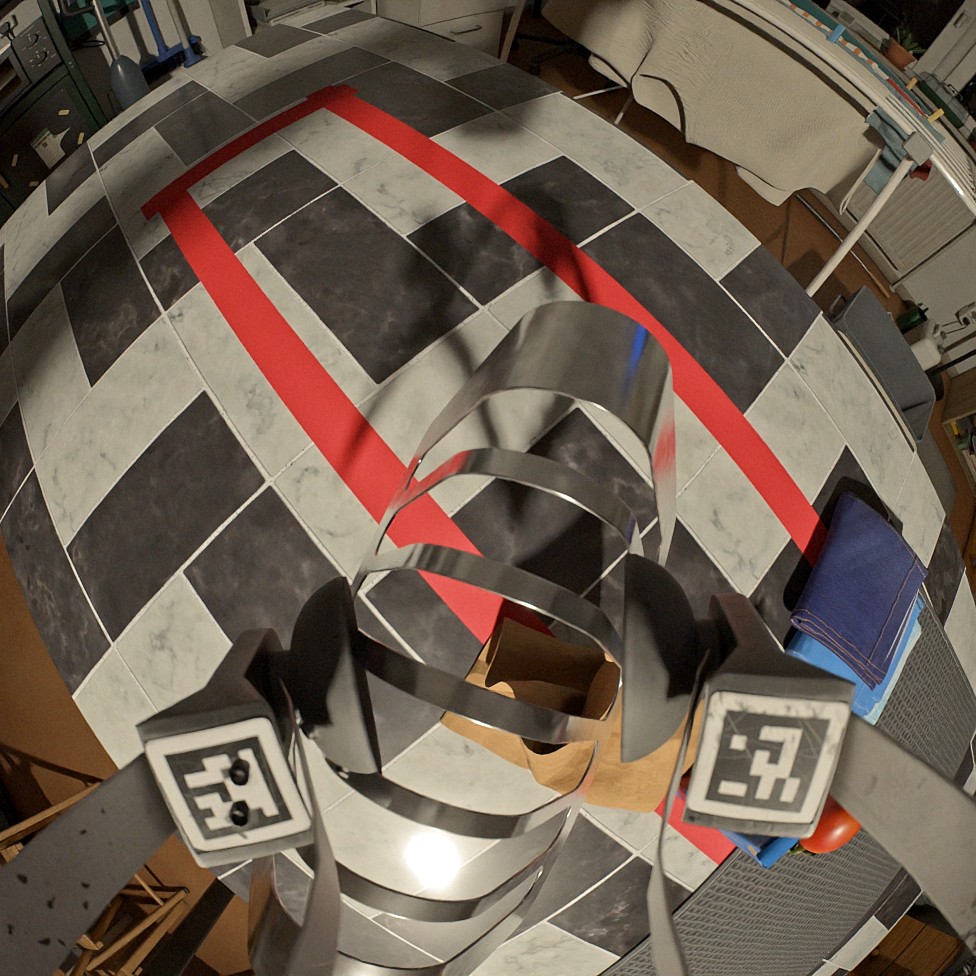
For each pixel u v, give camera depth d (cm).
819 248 132.8
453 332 29.0
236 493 25.8
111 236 28.4
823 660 24.8
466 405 11.9
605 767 22.7
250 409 26.9
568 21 45.7
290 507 26.0
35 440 24.5
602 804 22.1
